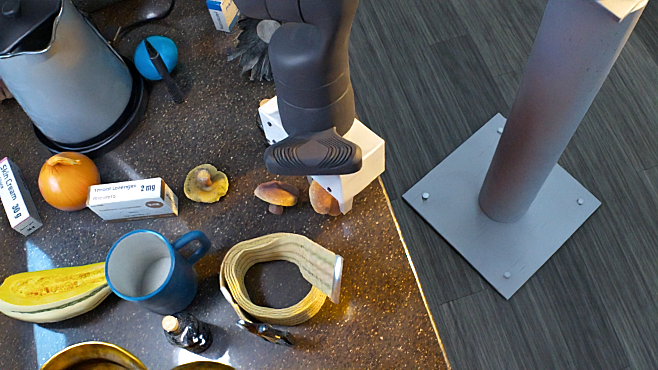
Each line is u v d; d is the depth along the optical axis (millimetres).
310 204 713
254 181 733
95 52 679
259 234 702
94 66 680
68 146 751
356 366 627
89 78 677
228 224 711
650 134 1711
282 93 506
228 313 663
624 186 1646
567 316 1502
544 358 1461
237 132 765
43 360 653
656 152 1683
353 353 633
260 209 716
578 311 1505
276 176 733
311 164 516
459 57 1883
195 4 871
